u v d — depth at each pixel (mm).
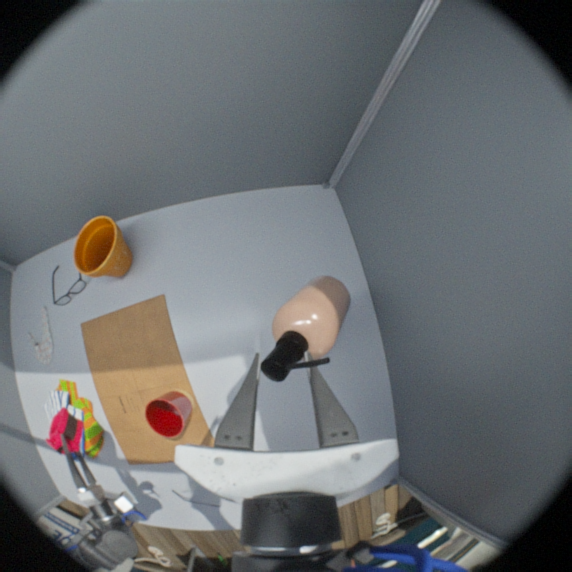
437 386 330
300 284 533
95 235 395
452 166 229
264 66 227
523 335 155
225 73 225
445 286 304
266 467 88
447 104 182
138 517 270
